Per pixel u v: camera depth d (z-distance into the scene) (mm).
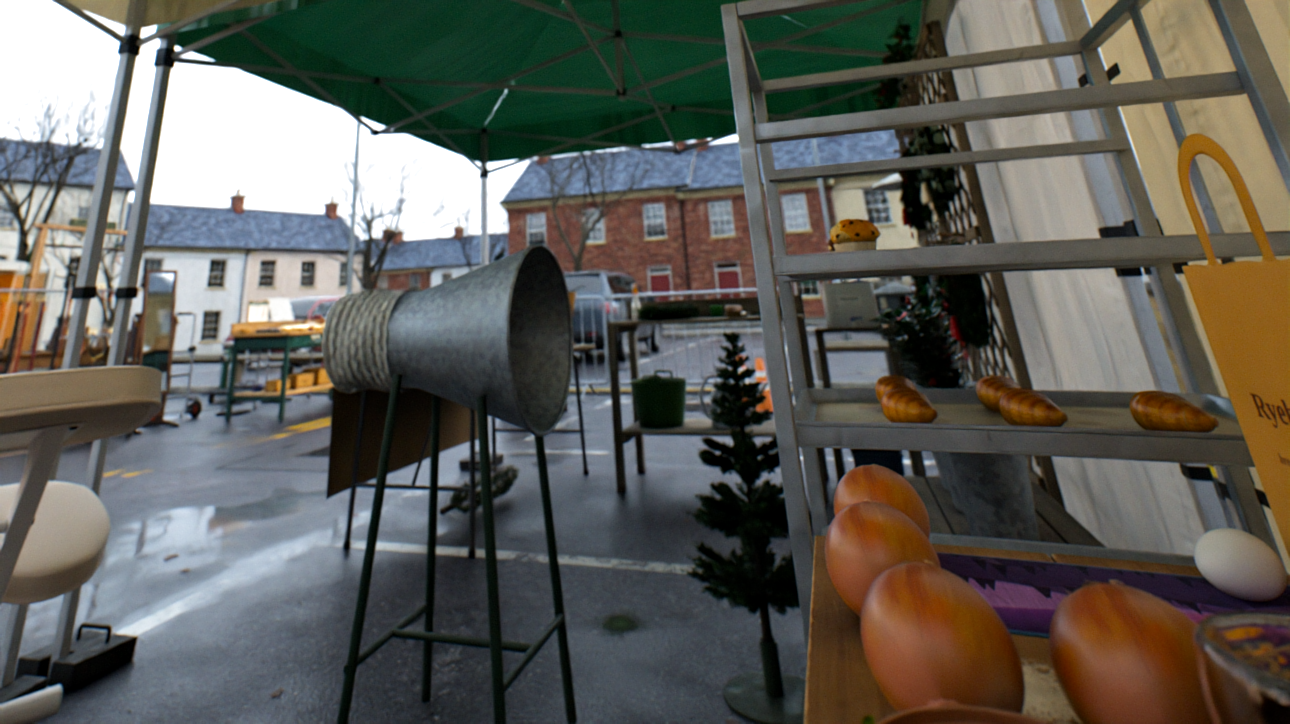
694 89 4926
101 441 2357
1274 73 888
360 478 3452
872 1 3601
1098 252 909
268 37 3475
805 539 899
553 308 2125
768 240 1025
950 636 378
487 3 4028
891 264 983
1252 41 905
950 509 1934
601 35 4600
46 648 2232
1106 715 354
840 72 1518
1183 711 339
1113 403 1177
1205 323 622
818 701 430
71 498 1899
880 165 1431
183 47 2978
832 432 945
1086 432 873
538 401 1970
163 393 7259
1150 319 1537
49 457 1544
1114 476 1956
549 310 2125
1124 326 1733
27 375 1427
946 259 963
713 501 1984
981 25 2516
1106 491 2044
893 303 8807
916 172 3313
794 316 1401
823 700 431
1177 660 348
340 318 1996
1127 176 1290
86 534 1802
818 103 4762
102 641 2260
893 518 524
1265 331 542
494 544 1611
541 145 5385
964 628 380
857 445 932
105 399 1488
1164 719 340
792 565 1964
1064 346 2175
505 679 1535
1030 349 2642
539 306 2126
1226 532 570
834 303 4108
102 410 1519
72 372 1475
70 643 2194
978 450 889
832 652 486
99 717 1950
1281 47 1028
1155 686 345
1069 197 1926
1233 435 831
